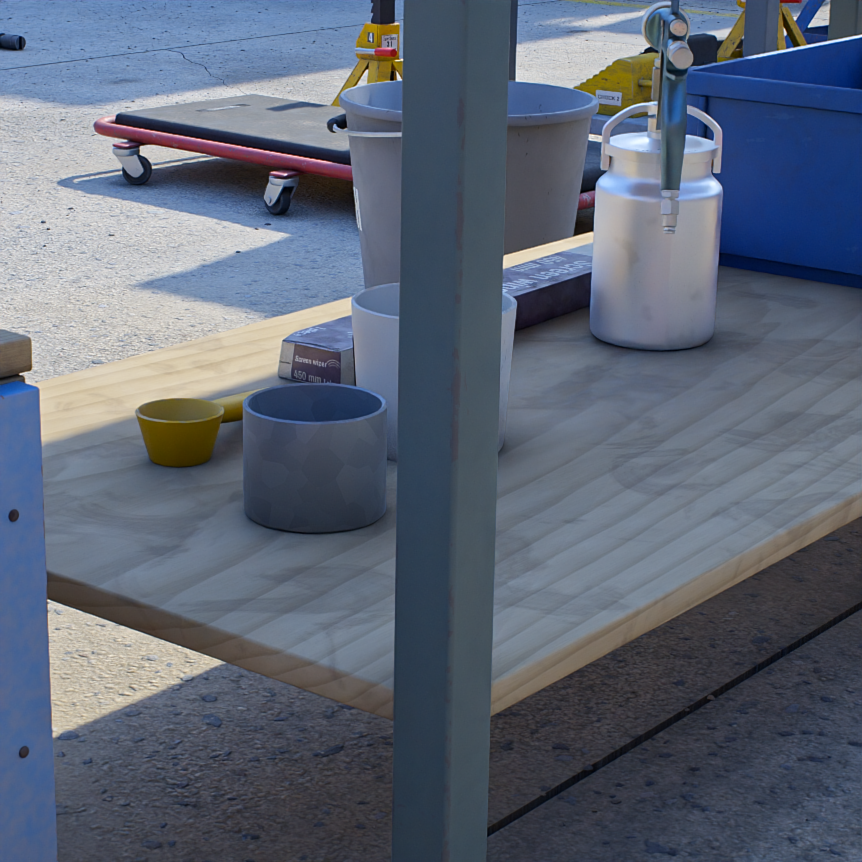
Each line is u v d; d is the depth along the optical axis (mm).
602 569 1194
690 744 1539
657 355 1632
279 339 1656
